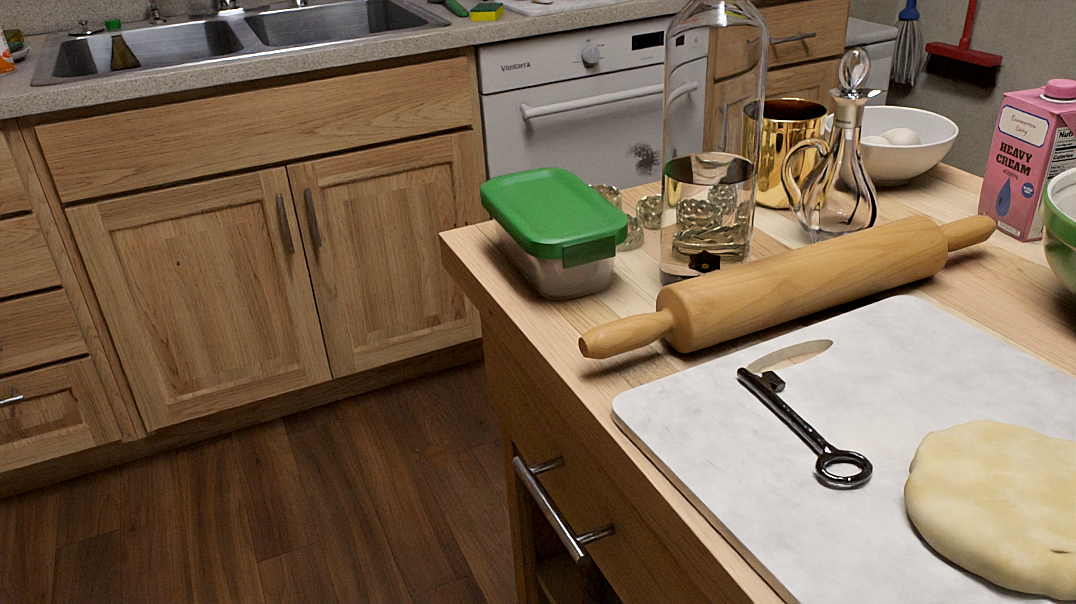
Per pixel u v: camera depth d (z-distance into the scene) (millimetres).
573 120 2007
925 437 512
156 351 1829
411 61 1789
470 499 1835
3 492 1919
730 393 593
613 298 741
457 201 1964
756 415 570
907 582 442
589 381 634
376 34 1747
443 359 2265
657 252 814
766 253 800
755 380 589
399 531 1763
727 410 577
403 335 2074
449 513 1801
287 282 1876
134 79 1553
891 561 454
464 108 1866
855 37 2611
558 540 1140
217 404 1939
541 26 1839
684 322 632
